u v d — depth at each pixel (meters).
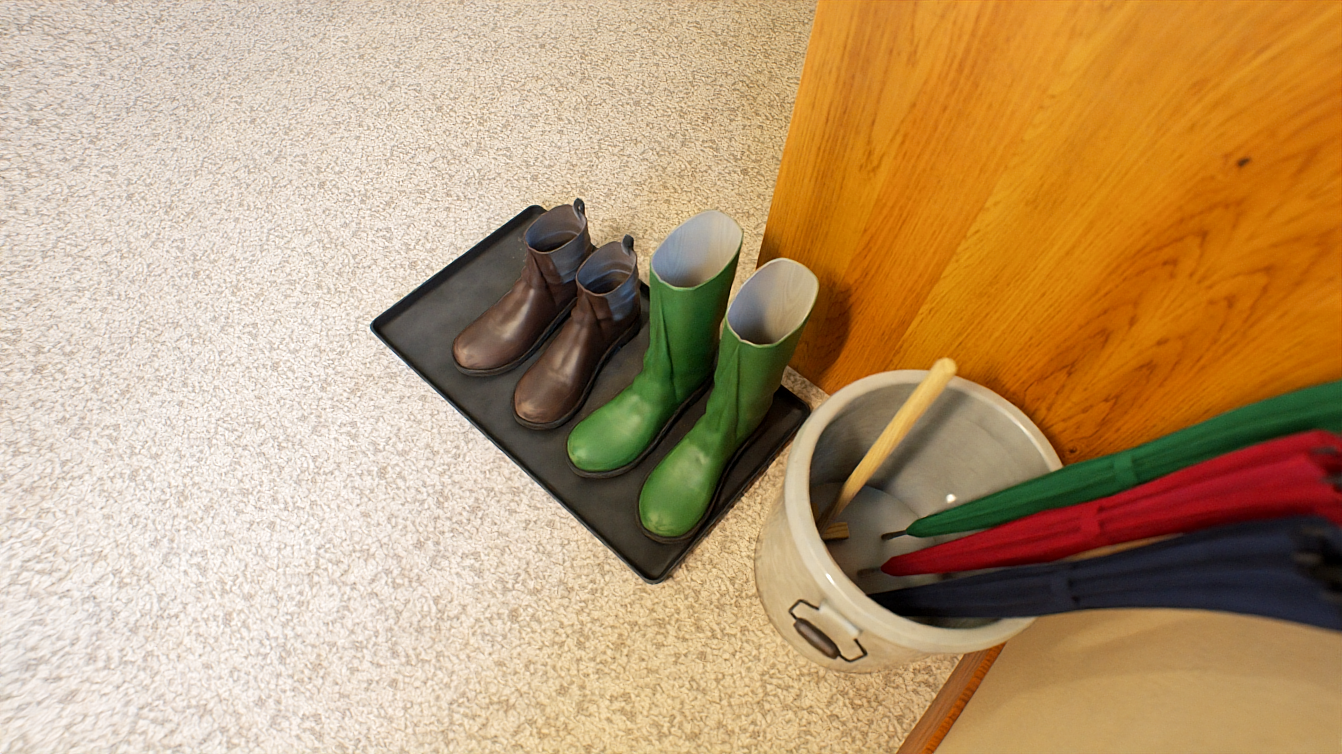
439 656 0.948
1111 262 0.654
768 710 0.934
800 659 0.969
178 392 1.124
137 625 0.939
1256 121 0.492
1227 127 0.503
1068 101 0.578
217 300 1.219
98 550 0.988
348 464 1.080
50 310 1.193
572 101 1.510
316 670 0.926
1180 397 0.693
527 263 1.103
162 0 1.656
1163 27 0.489
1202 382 0.661
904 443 0.940
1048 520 0.625
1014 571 0.613
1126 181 0.588
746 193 1.399
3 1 1.580
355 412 1.124
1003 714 0.724
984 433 0.831
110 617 0.943
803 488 0.727
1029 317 0.775
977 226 0.742
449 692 0.926
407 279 1.258
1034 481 0.730
